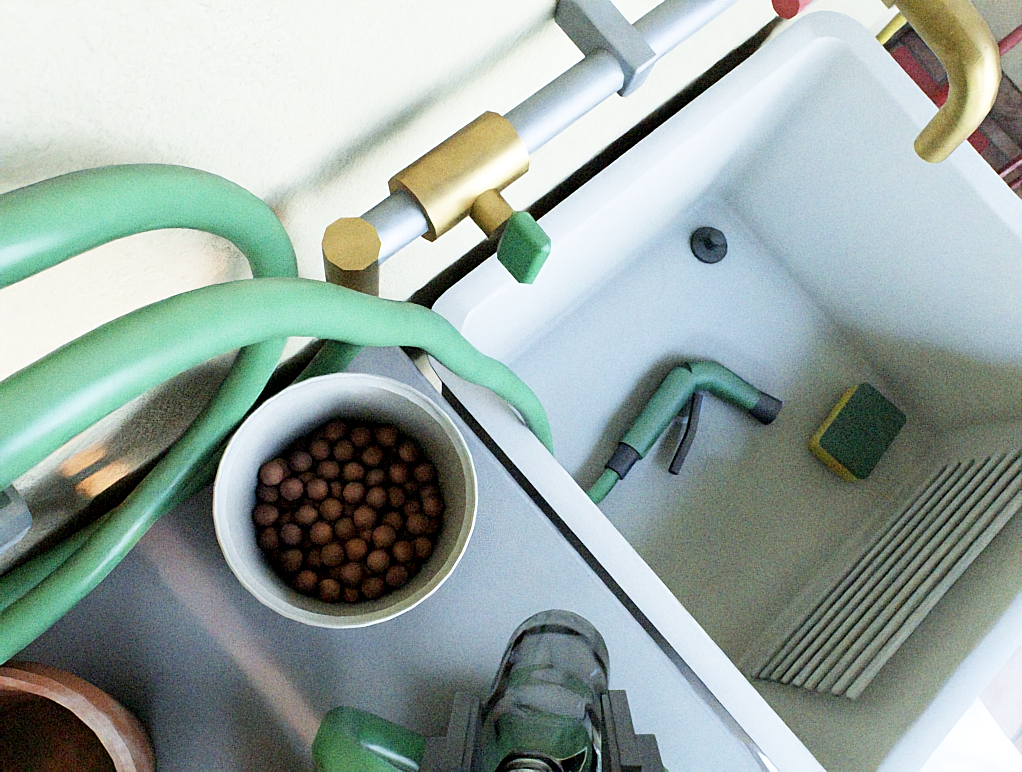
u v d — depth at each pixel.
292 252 0.299
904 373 0.916
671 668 0.514
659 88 0.623
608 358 0.885
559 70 0.430
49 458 0.375
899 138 0.737
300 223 0.355
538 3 0.344
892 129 0.736
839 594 0.806
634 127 0.672
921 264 0.806
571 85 0.341
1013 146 1.814
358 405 0.444
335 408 0.445
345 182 0.353
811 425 0.919
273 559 0.447
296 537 0.437
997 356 0.809
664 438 0.880
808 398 0.925
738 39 0.681
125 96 0.213
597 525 0.582
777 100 0.789
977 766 0.732
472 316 0.599
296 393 0.399
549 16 0.363
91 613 0.452
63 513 0.453
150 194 0.203
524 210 0.634
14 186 0.213
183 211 0.216
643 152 0.652
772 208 0.904
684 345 0.907
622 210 0.682
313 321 0.230
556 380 0.867
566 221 0.626
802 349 0.937
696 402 0.873
